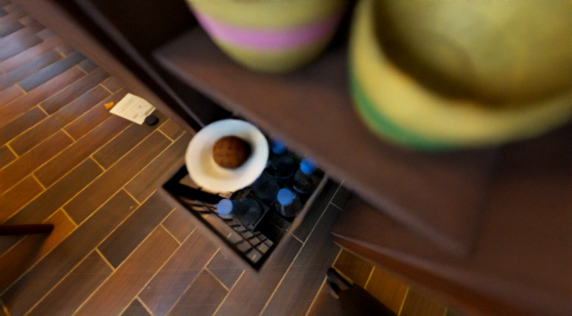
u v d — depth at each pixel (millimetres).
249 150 346
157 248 589
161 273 560
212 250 588
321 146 166
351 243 409
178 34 228
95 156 721
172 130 775
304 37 155
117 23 178
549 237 98
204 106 330
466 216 141
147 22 196
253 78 200
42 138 752
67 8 161
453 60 208
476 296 127
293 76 202
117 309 523
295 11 132
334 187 678
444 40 222
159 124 786
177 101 307
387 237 250
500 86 169
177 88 267
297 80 199
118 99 841
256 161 344
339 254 587
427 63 205
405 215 143
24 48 979
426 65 204
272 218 619
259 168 336
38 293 537
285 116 179
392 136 139
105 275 557
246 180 325
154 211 636
